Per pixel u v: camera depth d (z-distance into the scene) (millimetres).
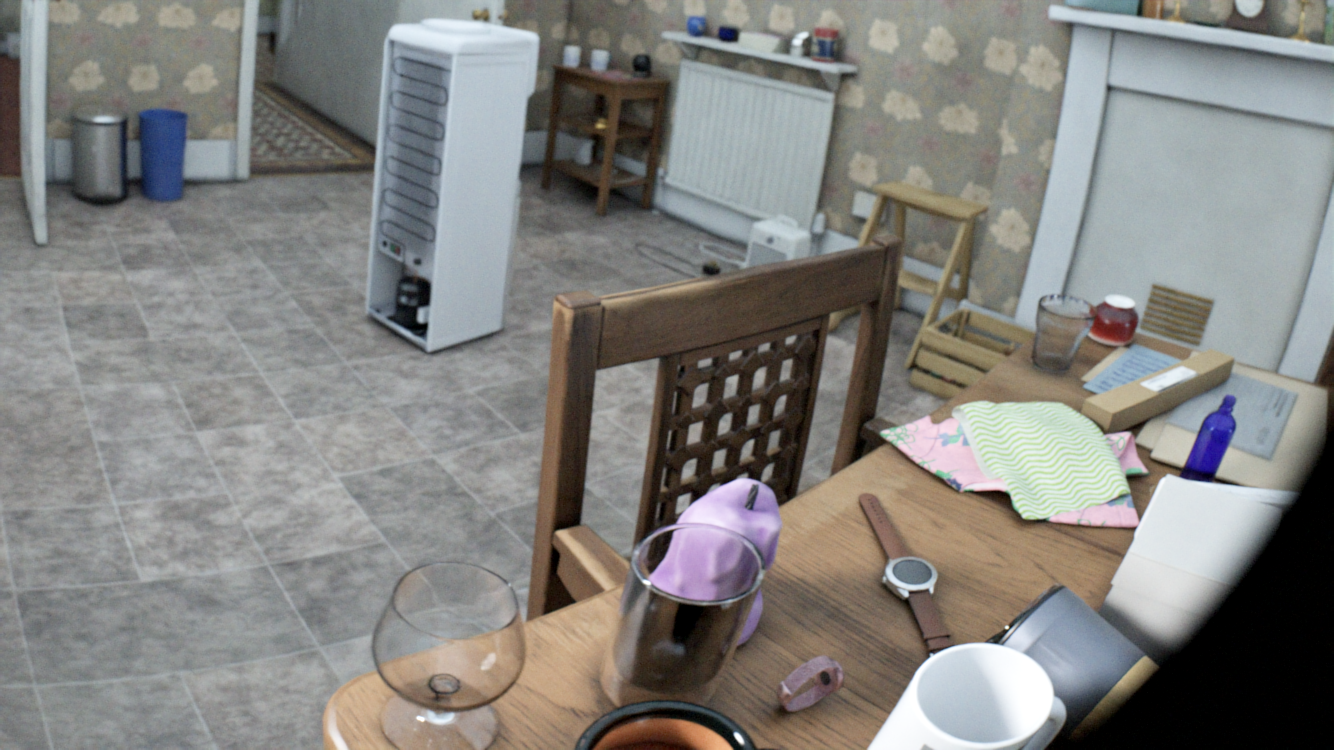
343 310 2617
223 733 877
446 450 1862
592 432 1993
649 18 4213
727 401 830
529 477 1769
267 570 1324
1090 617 320
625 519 1608
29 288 2340
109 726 825
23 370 1857
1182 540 339
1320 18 1422
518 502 1663
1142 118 1925
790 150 3344
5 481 1385
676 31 4048
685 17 4001
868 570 516
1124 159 1965
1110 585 417
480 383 2226
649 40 4205
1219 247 1638
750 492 477
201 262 2833
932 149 2833
